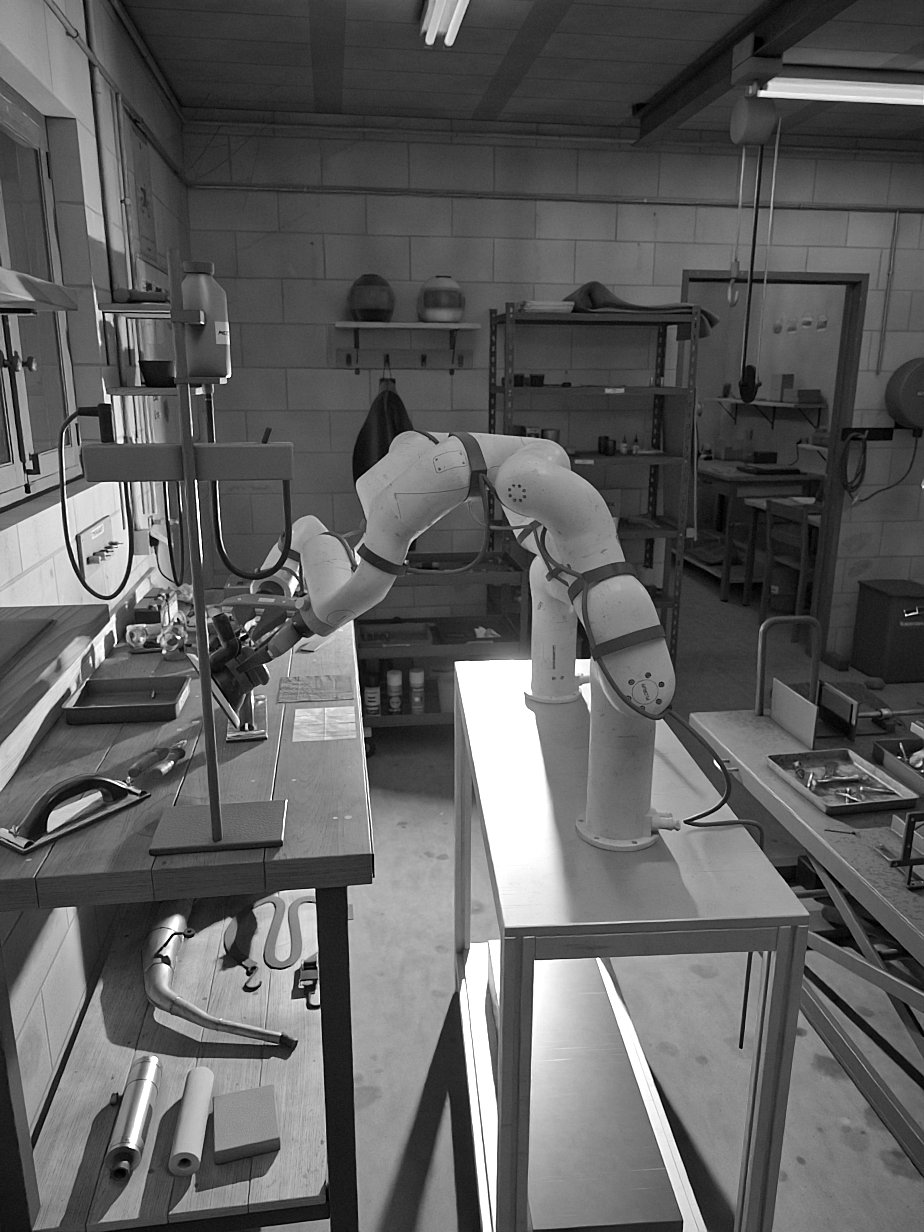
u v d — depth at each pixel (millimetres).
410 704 3833
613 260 4383
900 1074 2114
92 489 2296
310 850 1379
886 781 2341
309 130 4042
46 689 899
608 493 4527
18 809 1503
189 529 1254
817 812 2205
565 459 1280
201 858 1355
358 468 4463
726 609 6248
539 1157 1589
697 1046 2198
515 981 1160
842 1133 1949
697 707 4420
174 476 1245
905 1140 1885
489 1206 1620
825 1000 2362
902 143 4437
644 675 1175
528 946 1139
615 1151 1602
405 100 3830
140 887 1331
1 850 1375
